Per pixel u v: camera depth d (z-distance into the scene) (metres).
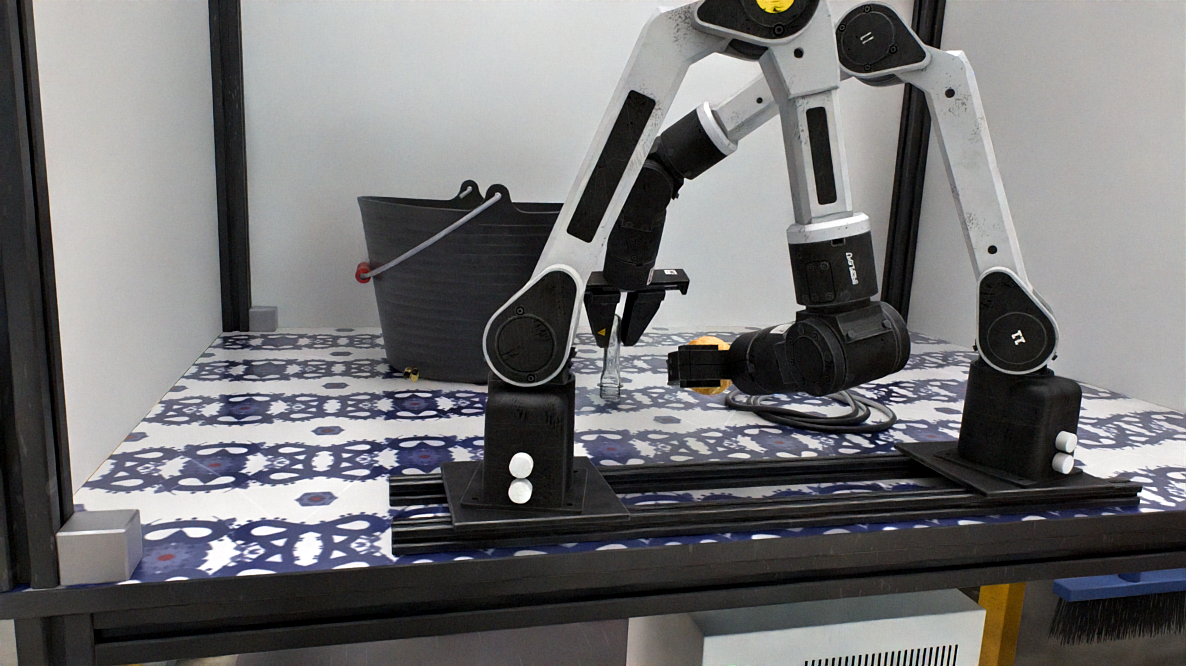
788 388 0.665
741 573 0.653
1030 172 1.319
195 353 1.124
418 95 1.363
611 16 1.412
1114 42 1.170
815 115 0.569
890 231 1.609
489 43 1.373
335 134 1.344
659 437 0.879
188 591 0.543
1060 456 0.707
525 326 0.585
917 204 1.577
